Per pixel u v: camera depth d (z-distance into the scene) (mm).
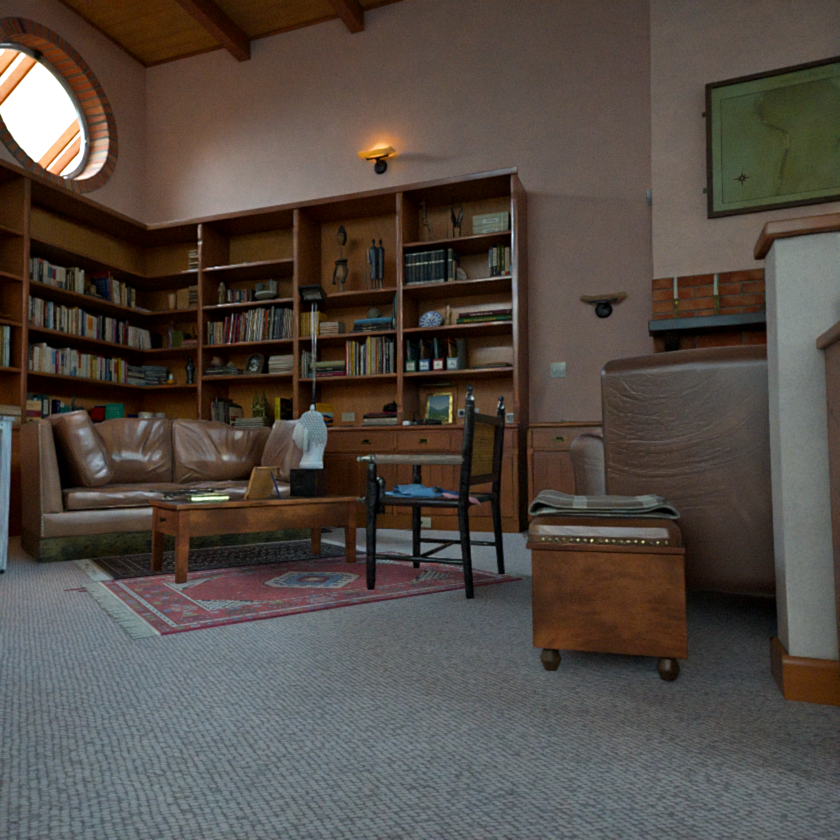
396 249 5429
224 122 6115
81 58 5744
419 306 5331
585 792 1023
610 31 4911
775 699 1419
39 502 3363
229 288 5684
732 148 4018
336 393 5561
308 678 1548
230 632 1965
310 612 2209
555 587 1577
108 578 2867
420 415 5282
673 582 1512
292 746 1186
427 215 5346
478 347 5138
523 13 5153
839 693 1386
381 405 5408
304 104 5819
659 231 4149
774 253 1485
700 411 1930
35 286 4891
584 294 4878
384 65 5559
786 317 1466
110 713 1354
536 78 5090
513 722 1287
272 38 5969
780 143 3929
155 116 6404
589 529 1563
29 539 3676
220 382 5742
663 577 1518
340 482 5013
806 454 1440
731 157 4017
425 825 932
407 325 5077
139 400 6242
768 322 1581
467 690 1462
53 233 5425
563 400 4894
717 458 1909
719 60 4080
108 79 6030
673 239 4118
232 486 3961
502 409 2913
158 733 1251
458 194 5076
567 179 4966
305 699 1414
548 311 4966
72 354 5142
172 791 1035
